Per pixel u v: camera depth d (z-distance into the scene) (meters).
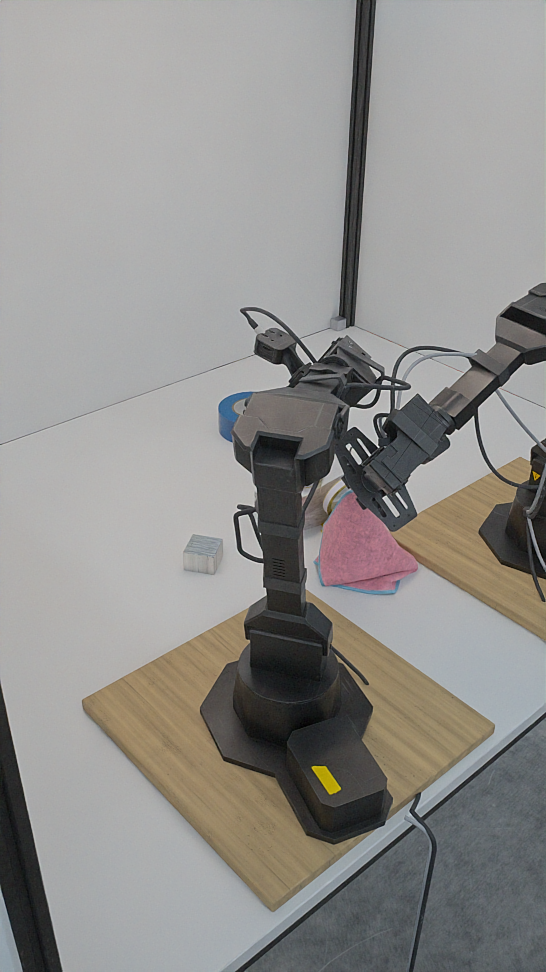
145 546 1.471
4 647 1.268
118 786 1.071
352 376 1.080
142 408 1.868
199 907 0.942
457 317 1.989
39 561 1.434
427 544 1.455
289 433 0.861
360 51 1.895
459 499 1.566
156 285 1.826
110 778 1.081
